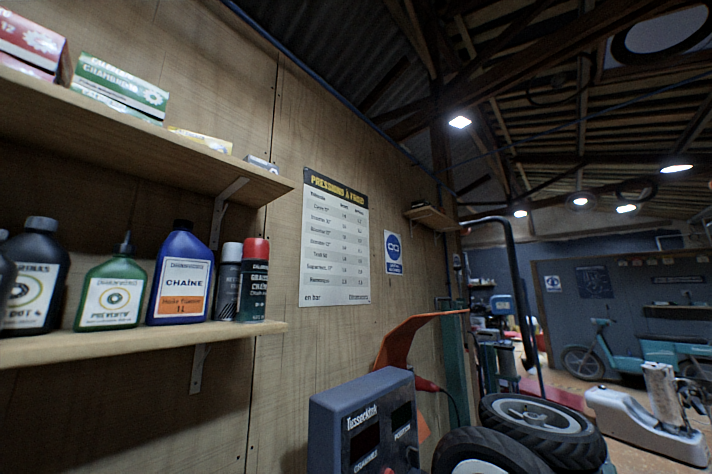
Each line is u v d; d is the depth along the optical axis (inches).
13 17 14.44
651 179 160.26
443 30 124.97
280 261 31.17
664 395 80.65
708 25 57.63
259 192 24.83
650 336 131.03
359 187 46.74
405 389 27.09
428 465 48.97
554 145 197.24
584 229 312.10
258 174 21.13
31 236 14.75
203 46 28.18
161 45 24.89
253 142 31.05
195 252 20.86
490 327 258.54
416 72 141.23
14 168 16.75
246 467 24.44
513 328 345.62
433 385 42.58
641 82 120.11
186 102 25.80
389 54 127.56
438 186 77.98
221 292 22.58
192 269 20.47
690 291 136.04
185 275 20.05
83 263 18.43
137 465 18.82
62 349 11.66
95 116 14.23
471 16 112.75
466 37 121.31
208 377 23.26
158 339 14.36
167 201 23.09
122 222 20.46
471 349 78.37
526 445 37.61
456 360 53.43
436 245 70.04
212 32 29.30
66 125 15.00
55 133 15.75
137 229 21.11
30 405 15.70
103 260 19.25
